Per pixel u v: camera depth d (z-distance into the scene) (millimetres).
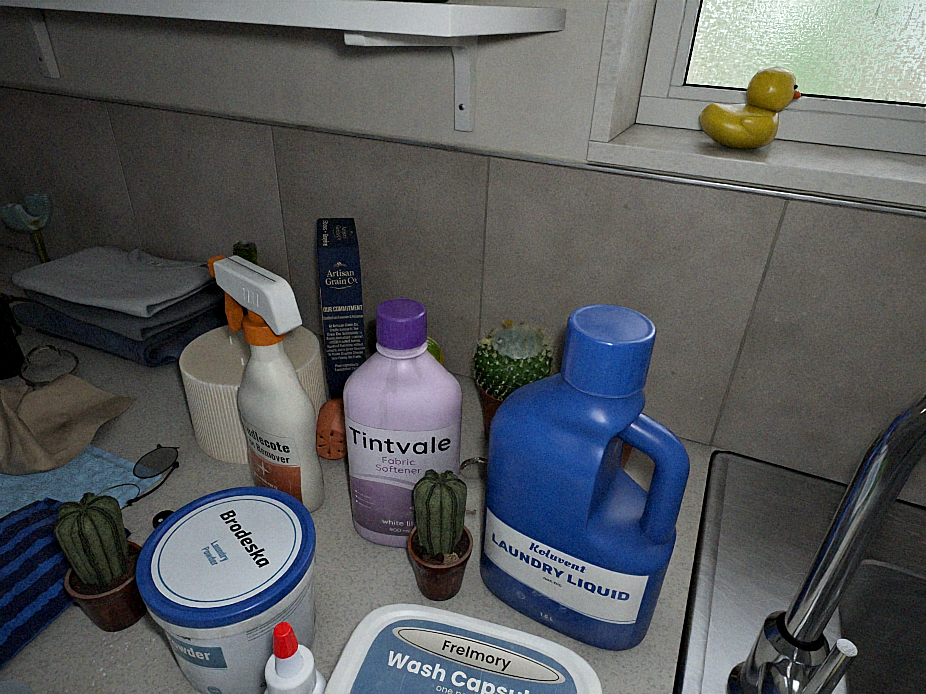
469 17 389
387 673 353
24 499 580
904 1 575
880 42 596
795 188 541
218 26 733
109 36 812
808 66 629
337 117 720
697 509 611
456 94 627
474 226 698
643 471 658
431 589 495
